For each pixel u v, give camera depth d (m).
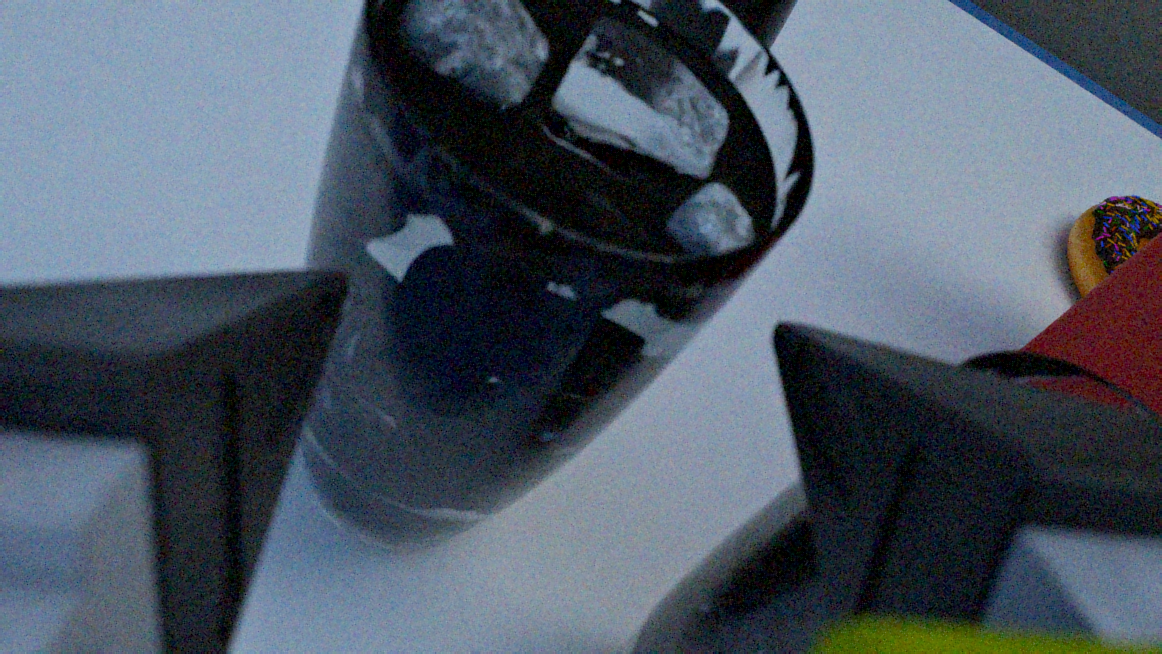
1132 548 0.058
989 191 0.467
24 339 0.054
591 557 0.266
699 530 0.285
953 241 0.429
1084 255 0.437
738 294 0.351
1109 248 0.429
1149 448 0.064
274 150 0.300
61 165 0.266
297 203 0.292
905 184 0.439
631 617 0.260
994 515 0.060
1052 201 0.488
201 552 0.065
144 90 0.292
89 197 0.264
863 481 0.082
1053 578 0.054
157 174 0.277
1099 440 0.065
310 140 0.308
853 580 0.082
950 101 0.502
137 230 0.264
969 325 0.399
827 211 0.402
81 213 0.260
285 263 0.278
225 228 0.276
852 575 0.082
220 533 0.072
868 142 0.446
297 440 0.092
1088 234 0.441
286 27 0.332
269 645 0.219
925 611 0.068
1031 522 0.058
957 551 0.065
